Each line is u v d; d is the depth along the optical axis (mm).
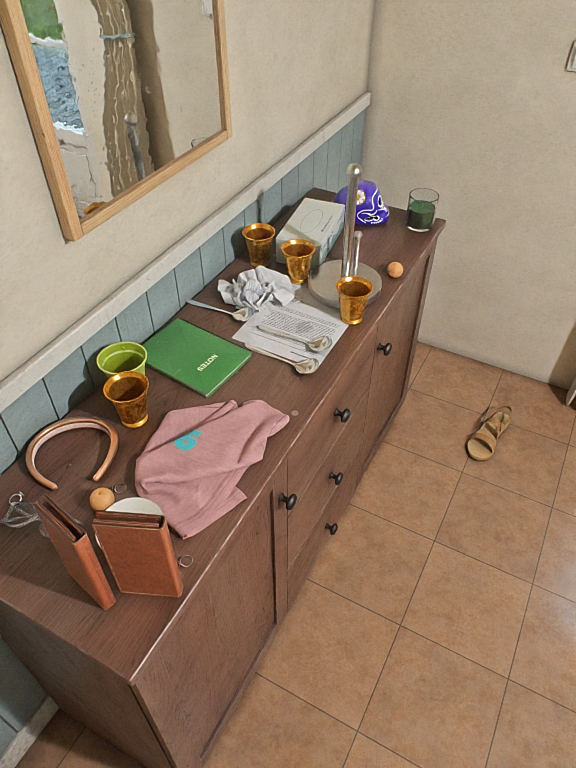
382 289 1442
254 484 1031
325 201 1613
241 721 1487
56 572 913
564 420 2211
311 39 1534
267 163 1546
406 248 1574
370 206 1590
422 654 1604
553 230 1967
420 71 1857
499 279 2171
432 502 1952
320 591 1731
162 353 1256
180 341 1284
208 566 921
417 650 1612
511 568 1785
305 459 1251
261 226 1490
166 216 1241
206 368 1223
